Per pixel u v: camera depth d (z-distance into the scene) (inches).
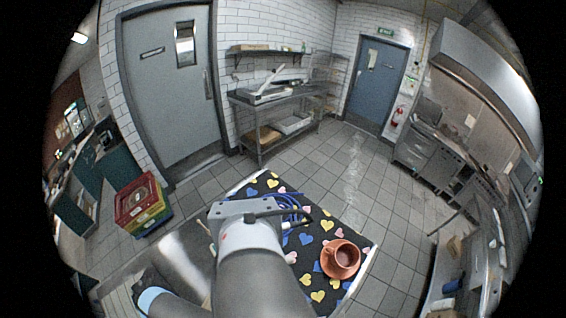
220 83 52.53
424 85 63.63
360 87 103.18
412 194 67.29
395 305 24.88
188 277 10.58
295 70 83.45
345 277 12.58
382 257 41.94
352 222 54.94
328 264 14.20
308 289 12.07
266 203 6.90
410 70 66.00
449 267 22.99
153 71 28.30
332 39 91.51
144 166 38.78
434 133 57.11
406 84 71.65
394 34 57.66
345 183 71.69
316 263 14.64
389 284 32.61
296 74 86.32
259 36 51.43
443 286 17.68
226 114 63.89
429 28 36.29
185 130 52.51
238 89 59.08
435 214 54.99
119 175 30.15
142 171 40.80
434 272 24.63
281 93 56.48
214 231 5.23
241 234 4.17
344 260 14.35
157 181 45.16
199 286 10.20
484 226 12.16
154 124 38.73
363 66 91.49
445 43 22.29
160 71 30.68
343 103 118.90
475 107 36.98
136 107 28.99
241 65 55.04
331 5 65.09
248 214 4.93
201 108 54.10
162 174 47.76
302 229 18.16
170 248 12.58
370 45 77.41
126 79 19.75
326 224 18.78
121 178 31.32
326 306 10.33
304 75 92.84
